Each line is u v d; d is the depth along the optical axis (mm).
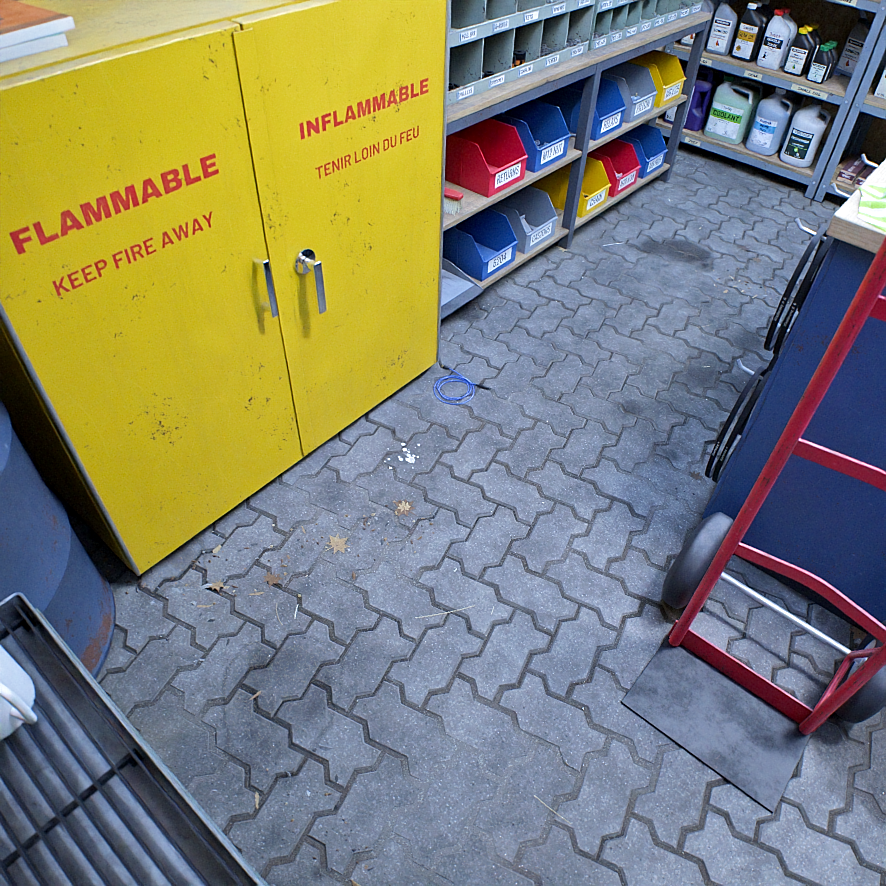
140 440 1406
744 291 2608
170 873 754
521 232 2515
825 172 3083
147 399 1368
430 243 1843
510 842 1270
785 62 3060
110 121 1037
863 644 1466
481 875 1229
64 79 954
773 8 3226
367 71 1380
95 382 1254
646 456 1982
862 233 1106
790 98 3214
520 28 2062
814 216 3072
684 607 1637
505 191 2230
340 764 1362
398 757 1378
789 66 2974
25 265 1046
